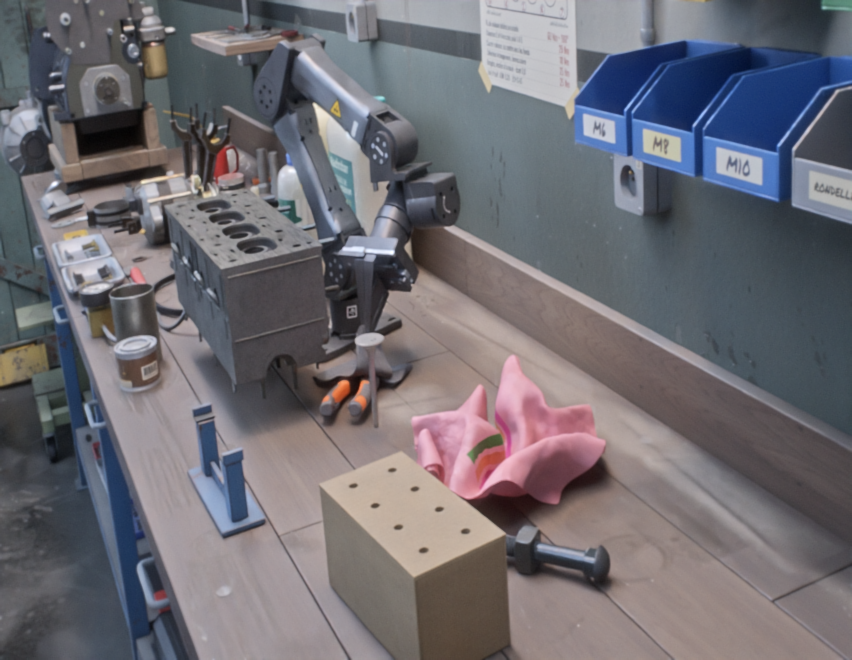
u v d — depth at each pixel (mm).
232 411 1567
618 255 1484
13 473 3655
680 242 1346
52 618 2853
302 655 1036
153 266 2278
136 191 2766
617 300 1505
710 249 1292
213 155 2634
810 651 972
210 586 1159
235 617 1103
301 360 1482
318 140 1734
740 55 1145
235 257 1446
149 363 1668
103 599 2911
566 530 1192
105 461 2287
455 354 1684
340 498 1077
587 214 1542
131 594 2377
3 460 3755
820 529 1147
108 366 1776
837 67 1041
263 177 2776
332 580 1127
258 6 2988
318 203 1717
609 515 1212
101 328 1911
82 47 2903
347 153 1973
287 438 1468
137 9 2947
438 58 1930
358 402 1475
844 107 907
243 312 1430
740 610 1035
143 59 3167
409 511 1042
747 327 1252
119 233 2555
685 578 1090
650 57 1233
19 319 3594
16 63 4145
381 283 1597
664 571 1105
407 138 1590
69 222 2677
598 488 1269
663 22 1305
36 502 3451
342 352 1725
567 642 1016
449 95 1913
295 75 1675
